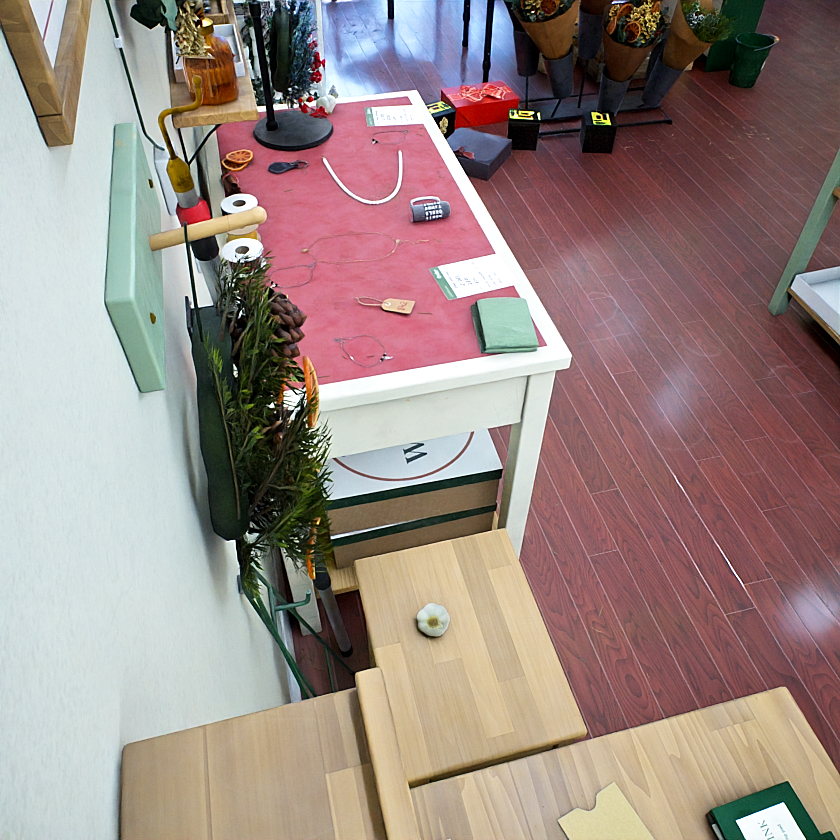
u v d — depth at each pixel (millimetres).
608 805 607
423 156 1575
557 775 625
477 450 1473
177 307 787
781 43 3939
